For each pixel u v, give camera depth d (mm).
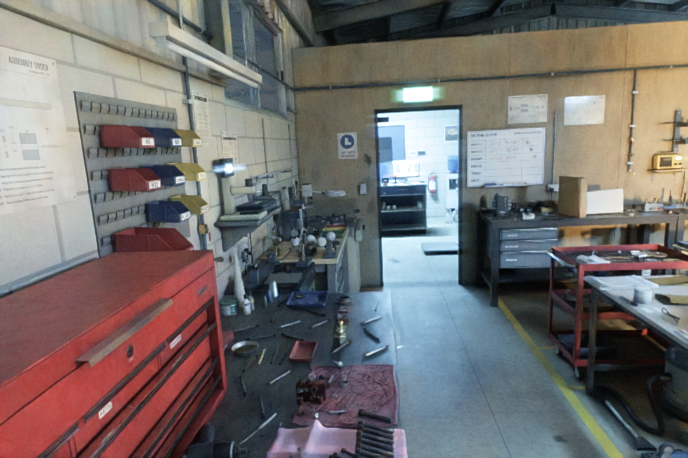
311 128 5139
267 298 2384
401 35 9517
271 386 1548
